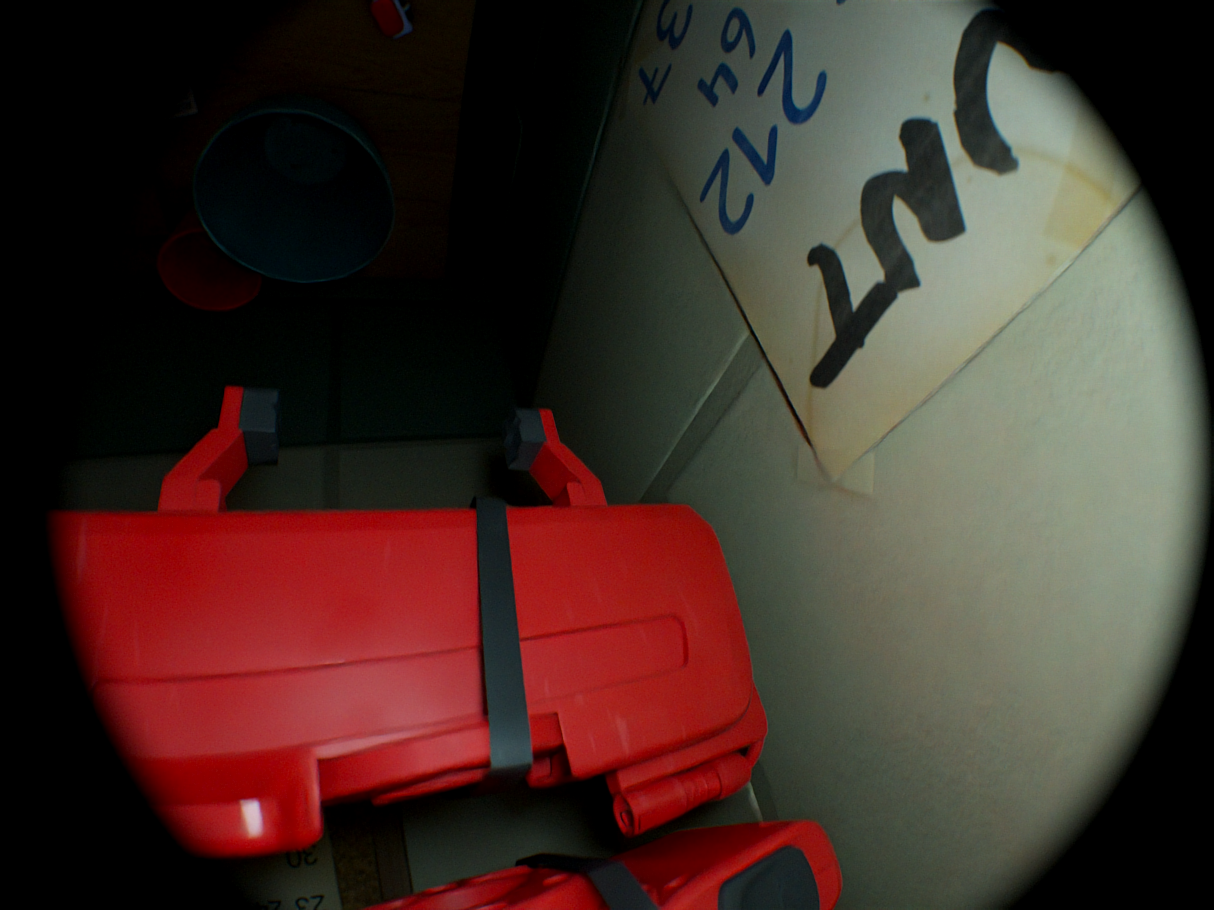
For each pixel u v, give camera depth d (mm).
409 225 611
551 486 185
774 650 209
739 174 199
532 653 128
